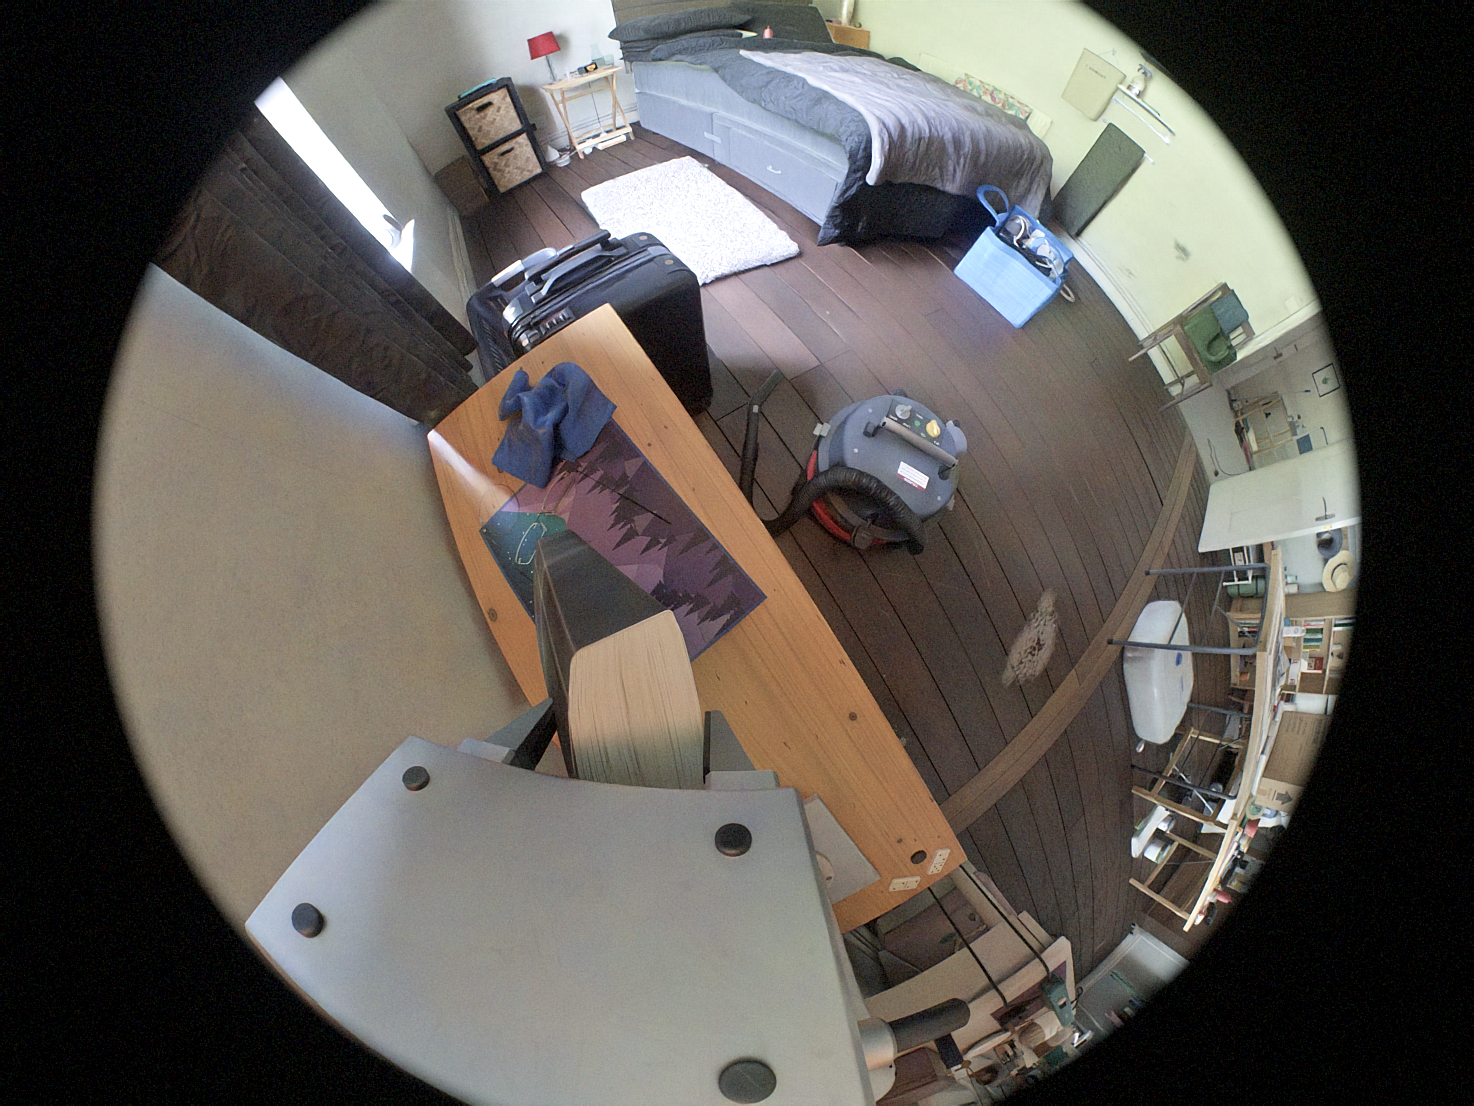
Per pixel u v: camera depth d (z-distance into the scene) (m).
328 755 0.116
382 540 0.297
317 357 0.186
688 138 1.158
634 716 0.079
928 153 0.607
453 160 1.028
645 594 0.093
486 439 0.412
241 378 0.106
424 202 0.802
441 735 0.243
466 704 0.303
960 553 0.926
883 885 0.300
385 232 0.463
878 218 0.904
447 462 0.409
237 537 0.101
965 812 0.781
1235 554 0.672
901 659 0.884
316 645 0.156
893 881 0.296
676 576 0.376
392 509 0.334
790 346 1.042
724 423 1.002
